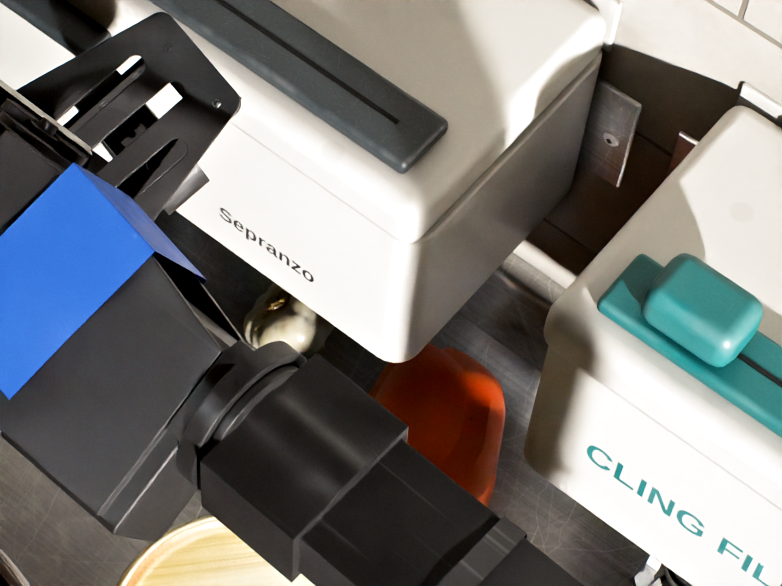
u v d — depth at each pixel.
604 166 0.949
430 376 0.996
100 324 0.574
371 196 0.818
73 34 0.862
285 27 0.842
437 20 0.859
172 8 0.845
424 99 0.838
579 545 1.037
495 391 1.006
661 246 0.809
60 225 0.582
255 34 0.839
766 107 0.849
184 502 0.594
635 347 0.784
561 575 0.549
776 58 0.828
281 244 0.904
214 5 0.845
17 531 1.020
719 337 0.755
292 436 0.560
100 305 0.574
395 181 0.816
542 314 1.044
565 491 0.887
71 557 1.015
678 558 0.862
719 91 0.865
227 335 0.593
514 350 1.087
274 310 1.057
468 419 0.993
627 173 0.945
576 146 0.935
